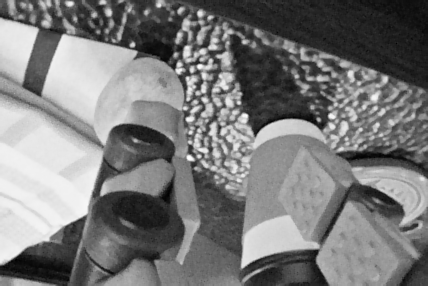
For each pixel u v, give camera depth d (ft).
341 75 0.770
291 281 0.620
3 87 0.767
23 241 1.171
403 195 1.020
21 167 0.941
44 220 1.100
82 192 0.967
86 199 0.976
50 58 0.752
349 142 0.918
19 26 0.698
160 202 0.198
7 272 1.472
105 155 0.253
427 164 0.972
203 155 0.969
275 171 0.759
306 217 0.338
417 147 0.925
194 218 0.204
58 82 0.799
